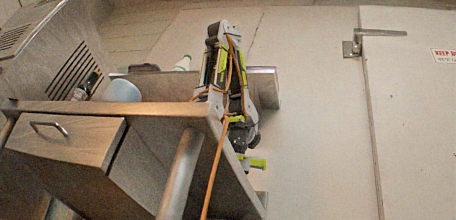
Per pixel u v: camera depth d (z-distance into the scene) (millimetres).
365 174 972
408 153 931
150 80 969
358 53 1395
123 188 401
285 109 1144
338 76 1302
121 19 1579
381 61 1249
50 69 694
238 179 601
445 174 883
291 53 1394
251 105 849
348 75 1312
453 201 818
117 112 421
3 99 446
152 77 959
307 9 1704
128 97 500
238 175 592
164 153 515
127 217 544
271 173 943
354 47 1361
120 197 450
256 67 1078
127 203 471
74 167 364
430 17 1564
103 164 354
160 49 1363
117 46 1369
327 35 1521
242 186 627
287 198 886
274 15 1636
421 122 1027
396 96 1108
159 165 534
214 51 780
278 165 967
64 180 410
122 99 484
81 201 494
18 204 466
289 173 950
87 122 398
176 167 398
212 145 498
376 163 930
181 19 1577
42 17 636
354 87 1261
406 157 920
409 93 1125
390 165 895
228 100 824
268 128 1072
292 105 1162
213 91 670
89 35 917
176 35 1457
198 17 1596
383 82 1157
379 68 1215
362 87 1265
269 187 906
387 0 1865
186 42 1415
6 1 633
